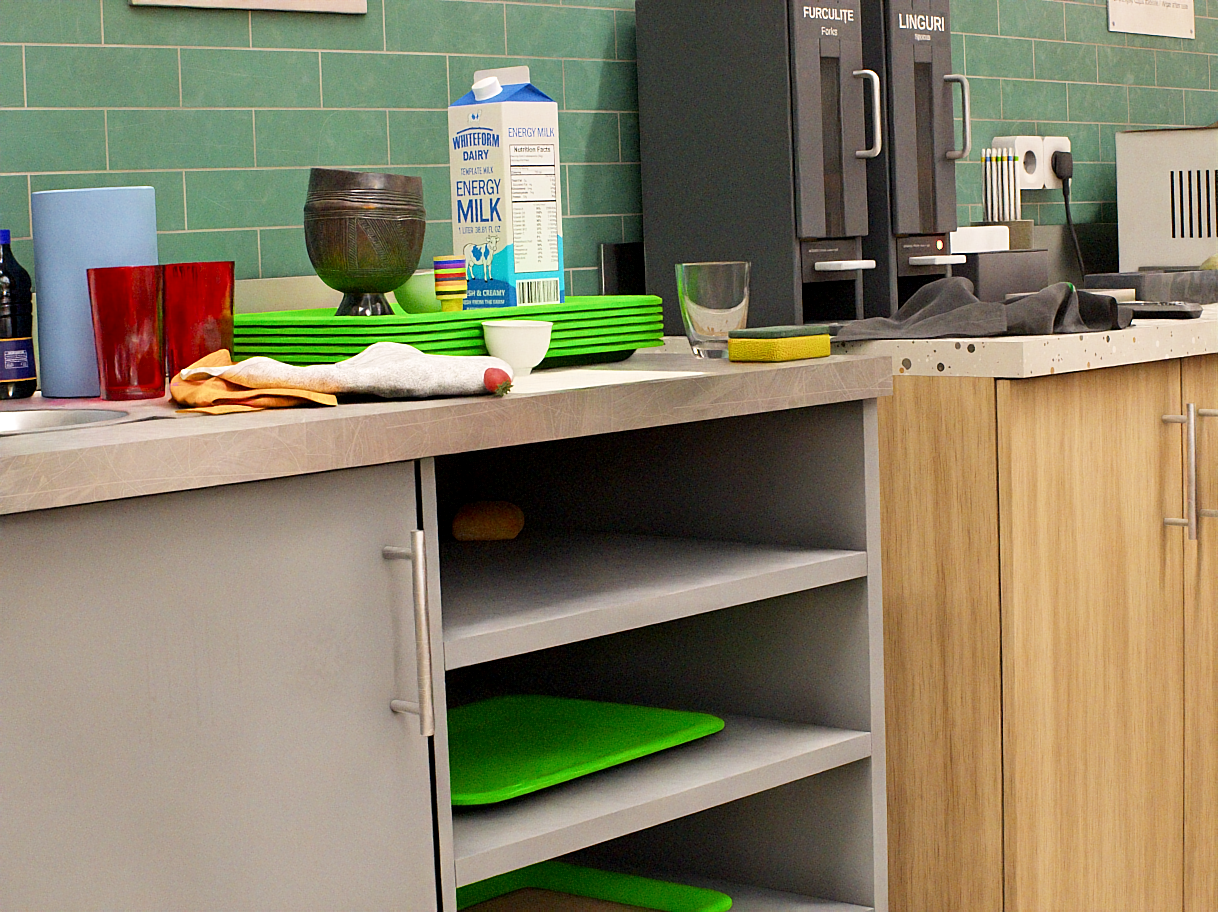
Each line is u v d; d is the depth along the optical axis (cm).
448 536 270.9
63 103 241.7
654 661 267.0
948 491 272.0
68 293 225.7
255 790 186.6
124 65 247.3
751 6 289.5
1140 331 283.0
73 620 173.0
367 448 191.5
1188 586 298.7
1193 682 300.9
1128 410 285.5
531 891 259.9
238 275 260.1
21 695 169.8
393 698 197.4
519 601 221.9
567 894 258.2
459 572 242.1
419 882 200.3
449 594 227.7
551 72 295.7
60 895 172.8
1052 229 383.0
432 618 200.4
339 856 193.5
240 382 206.7
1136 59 403.4
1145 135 382.4
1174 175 379.7
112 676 175.8
